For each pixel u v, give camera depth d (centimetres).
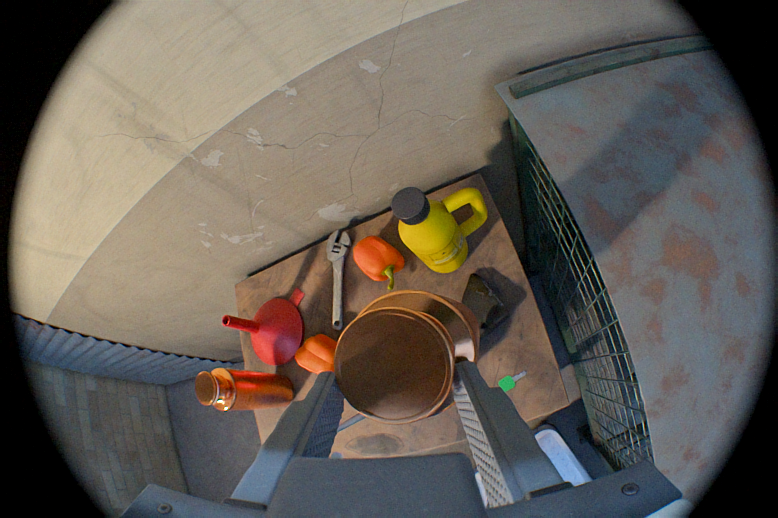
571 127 40.3
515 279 60.4
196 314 102.0
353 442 62.0
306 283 76.0
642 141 36.0
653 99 36.4
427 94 50.4
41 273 52.0
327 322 71.4
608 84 39.7
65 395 113.2
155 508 5.1
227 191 57.6
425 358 16.4
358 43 38.8
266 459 9.8
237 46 33.4
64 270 56.0
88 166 37.7
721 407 23.4
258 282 81.3
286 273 78.8
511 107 44.4
